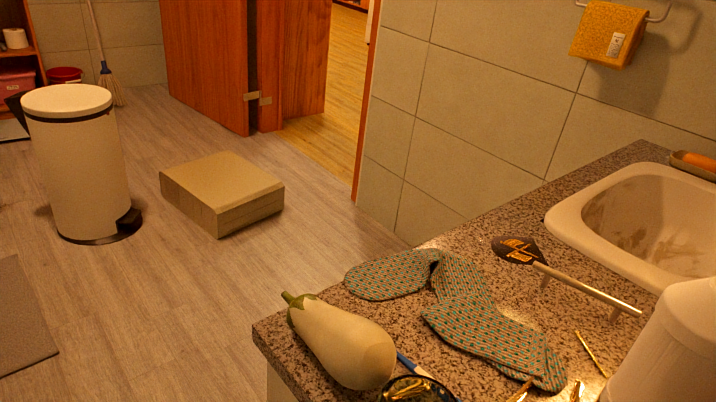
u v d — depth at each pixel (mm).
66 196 1840
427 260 683
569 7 1346
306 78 3236
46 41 3047
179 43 3112
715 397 444
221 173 2254
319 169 2727
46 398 1368
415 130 1953
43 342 1515
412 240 2160
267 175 2283
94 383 1424
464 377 553
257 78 2901
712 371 425
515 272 732
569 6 1345
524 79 1513
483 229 827
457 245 778
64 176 1791
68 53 3158
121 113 3109
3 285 1708
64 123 1683
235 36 2669
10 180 2307
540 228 848
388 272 695
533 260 763
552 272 688
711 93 1144
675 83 1196
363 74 4403
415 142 1972
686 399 449
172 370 1490
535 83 1488
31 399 1361
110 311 1669
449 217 1939
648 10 1155
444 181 1906
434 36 1744
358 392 521
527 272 735
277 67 2899
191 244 2031
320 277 1935
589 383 564
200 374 1488
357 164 2351
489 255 763
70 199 1847
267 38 2760
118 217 1998
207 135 2959
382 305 641
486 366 570
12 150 2555
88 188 1844
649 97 1250
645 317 674
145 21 3369
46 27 3011
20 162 2459
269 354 569
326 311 540
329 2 3063
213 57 2894
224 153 2432
